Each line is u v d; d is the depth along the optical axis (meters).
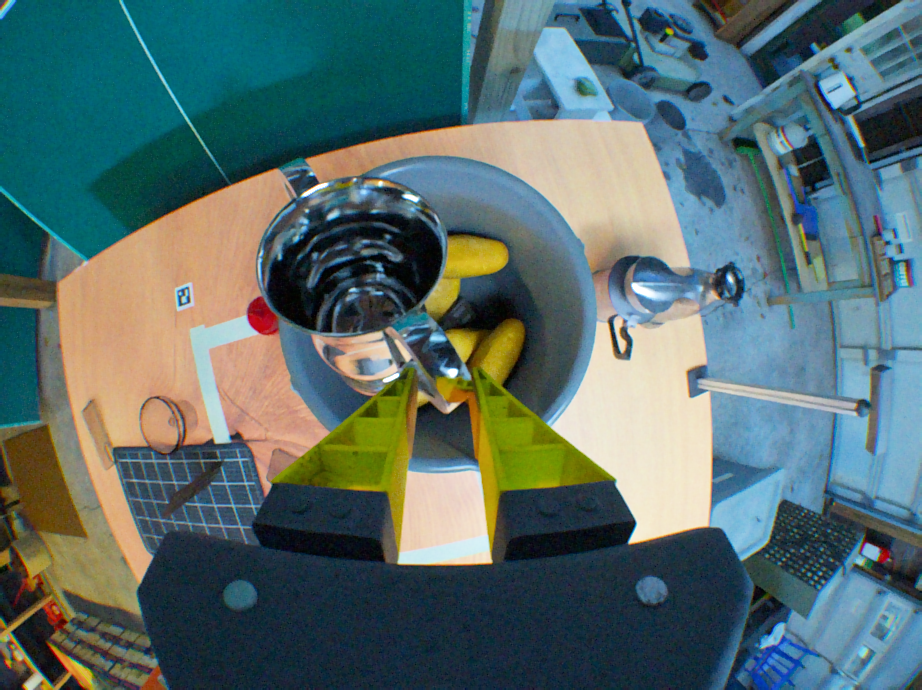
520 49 0.761
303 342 0.352
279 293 0.114
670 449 0.637
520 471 0.082
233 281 0.550
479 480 0.598
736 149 1.449
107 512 0.515
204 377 0.547
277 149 0.801
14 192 0.341
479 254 0.447
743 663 0.857
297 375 0.331
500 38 0.705
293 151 0.830
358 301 0.196
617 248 0.614
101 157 0.506
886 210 0.859
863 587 0.891
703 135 1.440
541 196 0.350
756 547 1.048
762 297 1.491
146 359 0.531
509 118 1.333
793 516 1.370
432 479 0.591
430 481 0.591
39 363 1.087
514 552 0.056
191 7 0.318
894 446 0.968
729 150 1.463
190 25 0.357
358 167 0.567
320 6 0.457
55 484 1.094
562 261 0.379
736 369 1.474
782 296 1.372
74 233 0.644
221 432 0.552
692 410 0.640
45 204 0.473
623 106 1.275
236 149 0.741
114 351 0.520
